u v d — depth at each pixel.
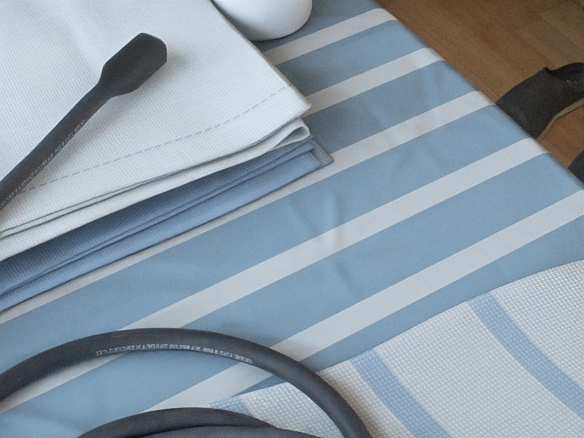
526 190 0.449
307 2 0.507
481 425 0.375
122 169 0.424
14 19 0.484
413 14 1.953
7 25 0.481
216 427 0.360
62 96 0.452
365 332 0.401
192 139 0.436
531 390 0.385
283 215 0.437
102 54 0.470
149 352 0.393
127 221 0.427
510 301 0.410
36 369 0.379
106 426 0.362
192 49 0.473
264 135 0.433
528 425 0.376
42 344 0.394
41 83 0.457
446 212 0.440
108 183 0.418
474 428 0.374
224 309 0.406
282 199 0.443
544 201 0.446
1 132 0.437
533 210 0.442
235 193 0.441
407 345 0.396
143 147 0.433
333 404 0.370
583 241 0.432
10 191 0.406
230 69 0.461
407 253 0.426
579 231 0.435
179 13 0.490
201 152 0.429
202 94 0.454
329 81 0.491
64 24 0.483
